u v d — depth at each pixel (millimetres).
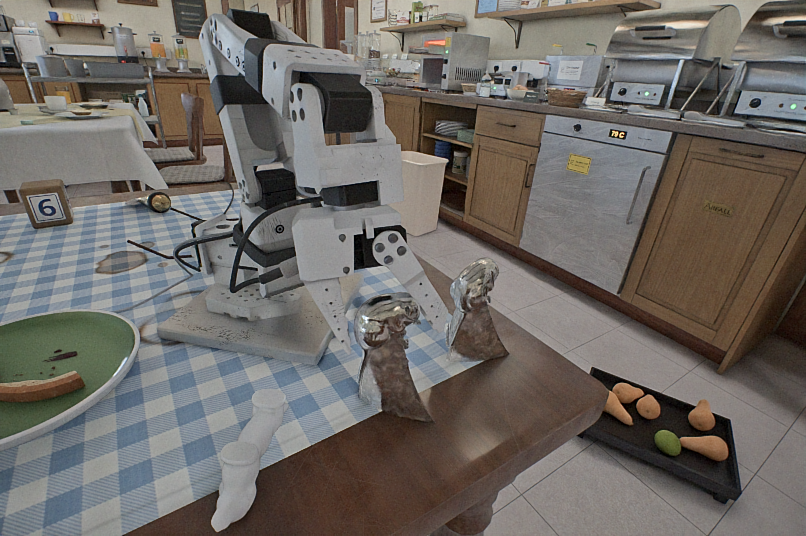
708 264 1446
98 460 237
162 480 229
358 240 238
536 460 285
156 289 424
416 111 2846
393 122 3146
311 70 211
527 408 299
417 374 327
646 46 1574
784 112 1260
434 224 2700
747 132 1249
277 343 333
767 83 1309
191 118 2455
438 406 296
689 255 1496
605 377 1359
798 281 1600
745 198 1308
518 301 1910
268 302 363
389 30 3671
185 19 4899
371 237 230
